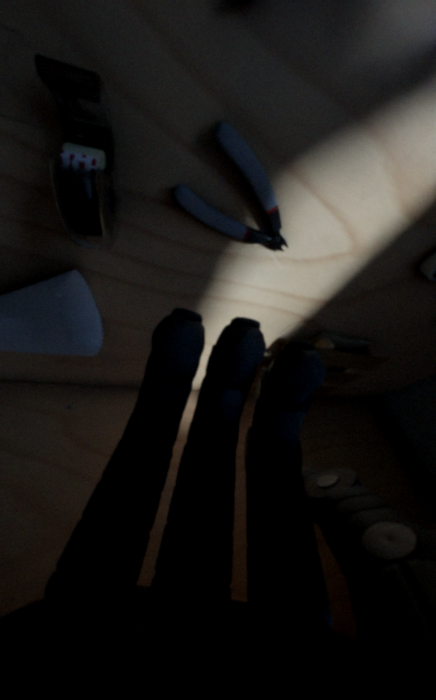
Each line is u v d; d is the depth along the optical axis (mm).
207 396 91
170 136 163
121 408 444
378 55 144
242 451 482
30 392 402
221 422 90
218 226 205
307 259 266
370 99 160
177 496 76
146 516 66
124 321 314
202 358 419
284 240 232
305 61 142
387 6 129
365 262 280
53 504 323
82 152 131
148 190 189
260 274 276
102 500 65
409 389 733
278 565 61
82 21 122
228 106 155
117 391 463
